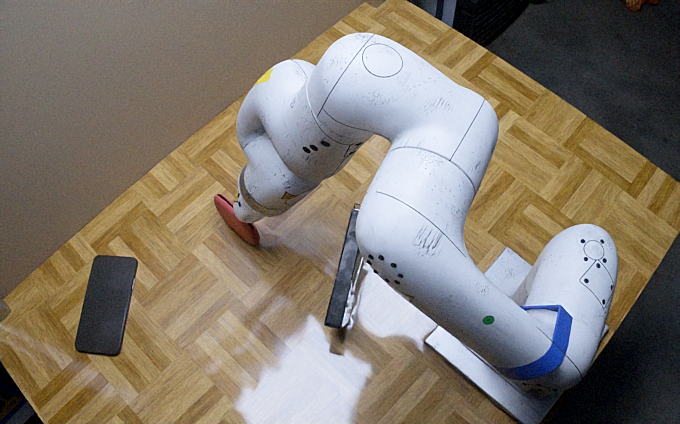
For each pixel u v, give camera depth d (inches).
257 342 31.23
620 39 81.39
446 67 40.12
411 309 31.96
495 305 17.29
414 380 30.09
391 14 42.71
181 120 35.95
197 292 32.65
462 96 18.28
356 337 31.28
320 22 40.71
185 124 36.51
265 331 31.52
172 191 35.82
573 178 35.70
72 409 29.42
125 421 29.16
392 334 31.31
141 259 33.66
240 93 38.95
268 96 22.25
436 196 16.79
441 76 18.32
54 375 30.31
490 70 39.96
